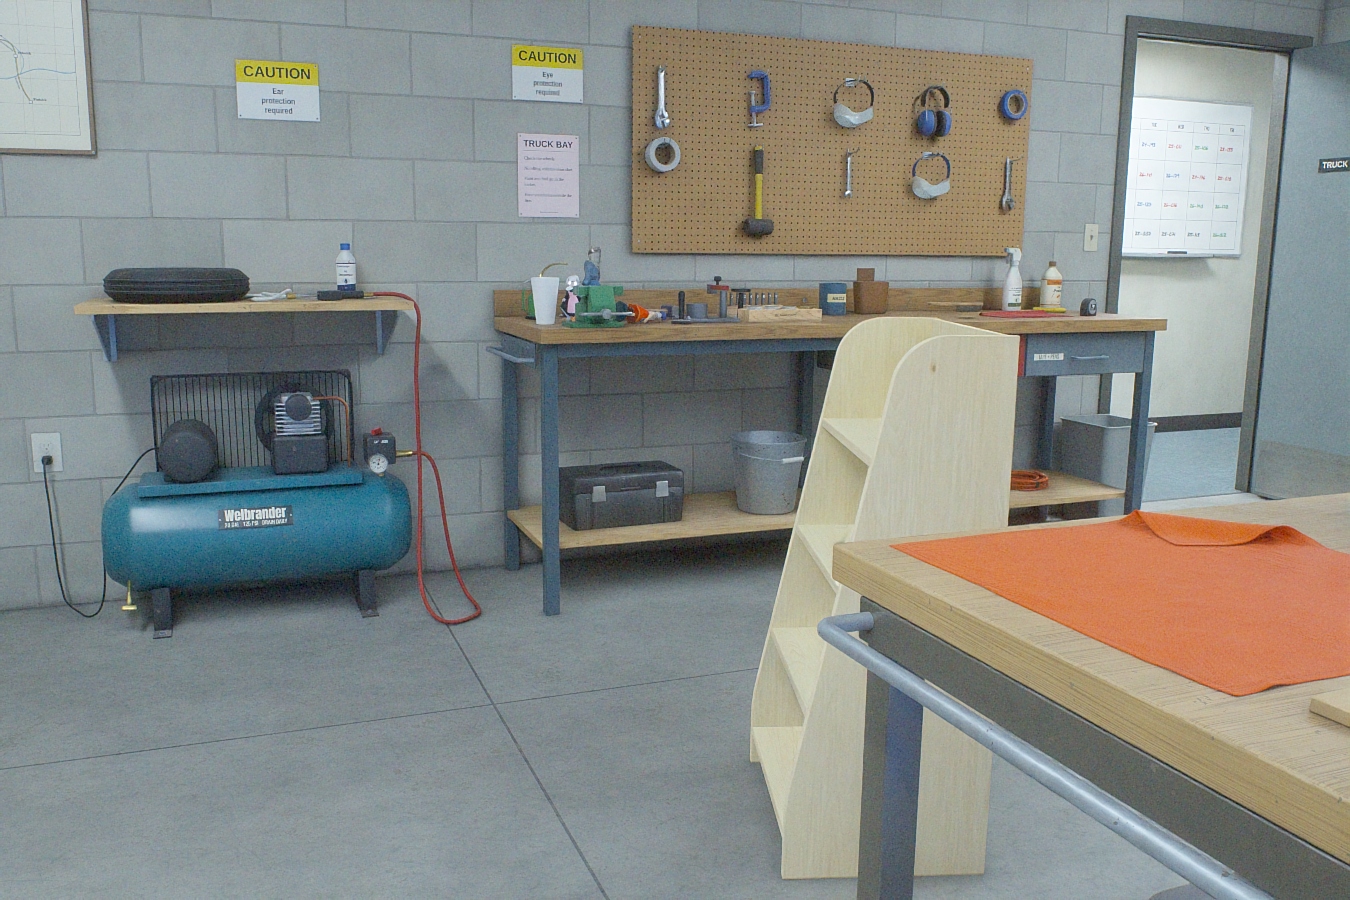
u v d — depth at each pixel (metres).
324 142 3.638
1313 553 1.161
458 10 3.717
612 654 3.221
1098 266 4.834
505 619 3.512
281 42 3.541
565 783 2.444
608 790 2.415
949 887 2.055
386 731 2.695
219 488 3.351
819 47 4.174
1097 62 4.657
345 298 3.438
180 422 3.424
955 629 0.992
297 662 3.131
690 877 2.082
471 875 2.081
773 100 4.144
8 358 3.416
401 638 3.332
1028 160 4.615
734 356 4.289
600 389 4.119
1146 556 1.146
